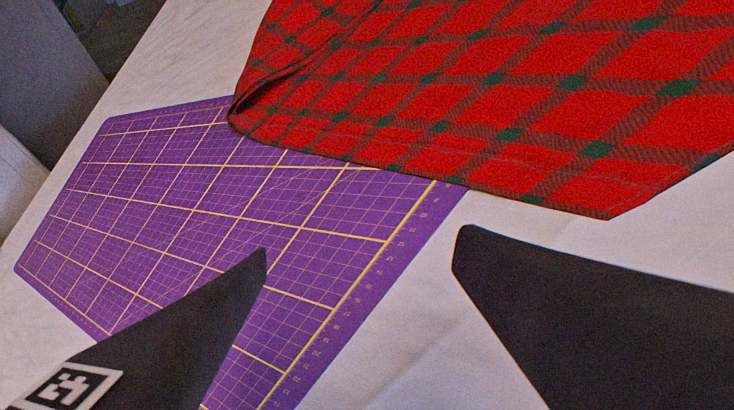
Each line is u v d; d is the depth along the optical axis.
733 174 0.120
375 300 0.178
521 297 0.060
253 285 0.113
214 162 0.303
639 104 0.140
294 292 0.210
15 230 0.595
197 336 0.071
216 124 0.321
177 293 0.276
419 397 0.155
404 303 0.171
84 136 0.538
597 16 0.158
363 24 0.249
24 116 2.072
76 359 0.063
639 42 0.146
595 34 0.156
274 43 0.290
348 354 0.180
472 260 0.084
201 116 0.342
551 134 0.154
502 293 0.067
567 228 0.142
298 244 0.219
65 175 0.532
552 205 0.146
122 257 0.345
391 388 0.163
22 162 1.032
